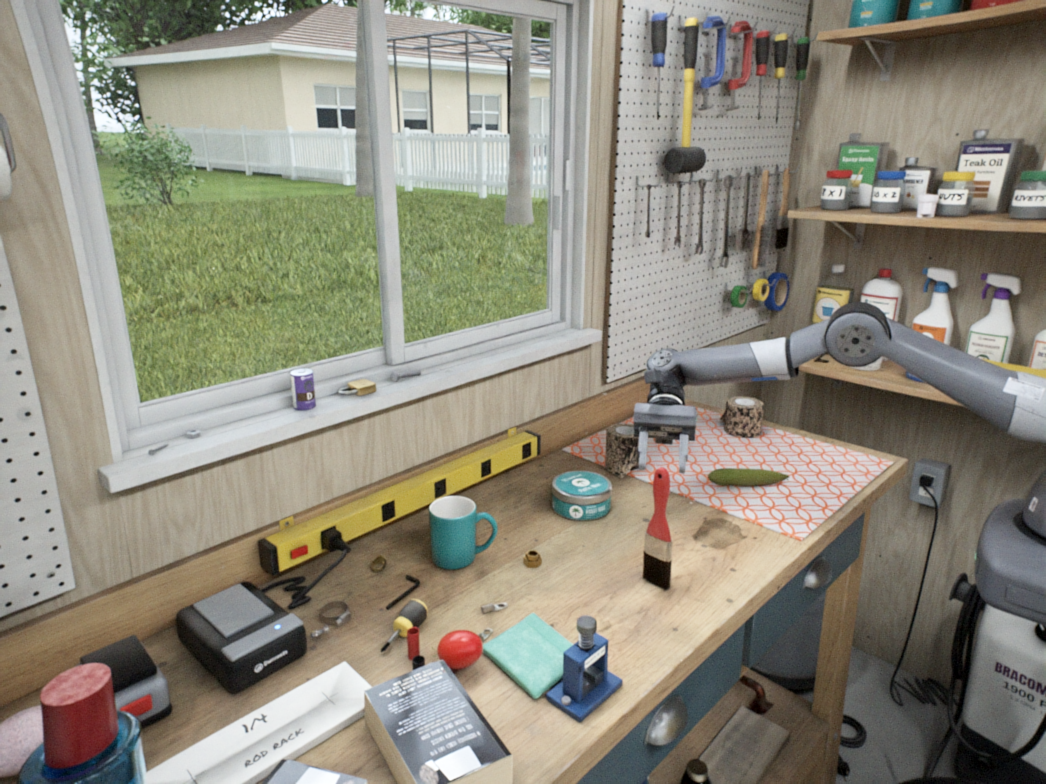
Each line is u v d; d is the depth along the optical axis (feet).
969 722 6.428
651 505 4.752
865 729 7.005
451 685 3.017
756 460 5.387
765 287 7.134
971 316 6.618
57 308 3.056
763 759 5.519
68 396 3.150
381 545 4.294
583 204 5.293
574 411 5.624
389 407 4.380
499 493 4.898
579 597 3.819
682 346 6.568
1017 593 3.759
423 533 4.417
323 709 3.051
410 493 4.381
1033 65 6.030
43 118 2.909
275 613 3.441
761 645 4.396
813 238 7.392
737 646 4.131
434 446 4.715
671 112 5.692
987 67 6.204
